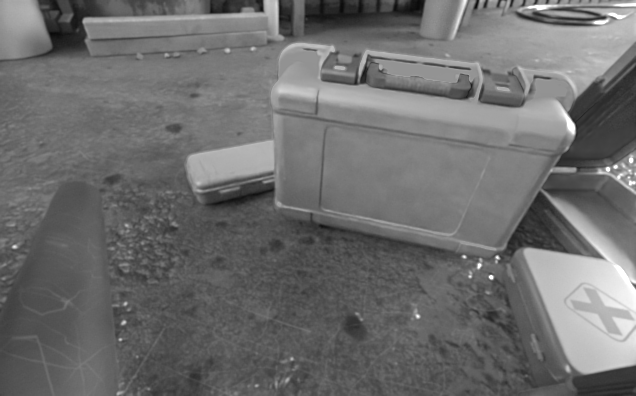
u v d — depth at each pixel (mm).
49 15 1223
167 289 383
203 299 375
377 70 346
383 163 362
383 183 378
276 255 434
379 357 332
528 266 365
